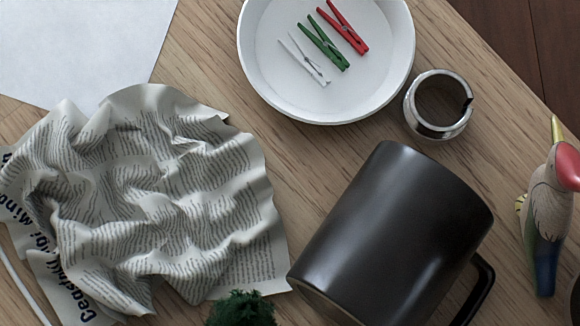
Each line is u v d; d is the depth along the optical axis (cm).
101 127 85.6
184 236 85.8
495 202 88.5
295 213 87.6
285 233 87.1
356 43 91.4
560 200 81.4
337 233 79.8
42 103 89.2
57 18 91.3
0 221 85.0
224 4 92.4
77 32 91.0
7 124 88.6
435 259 78.9
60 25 91.1
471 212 80.1
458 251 80.0
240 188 86.3
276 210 85.8
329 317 84.4
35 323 84.3
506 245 87.6
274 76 90.2
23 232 86.1
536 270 85.7
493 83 91.4
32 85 89.6
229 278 85.7
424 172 79.9
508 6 179.2
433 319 85.7
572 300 84.3
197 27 91.7
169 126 88.5
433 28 92.6
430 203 79.2
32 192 86.2
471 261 85.2
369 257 78.1
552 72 176.3
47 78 89.8
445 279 79.8
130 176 86.4
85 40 90.9
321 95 90.0
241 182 86.4
